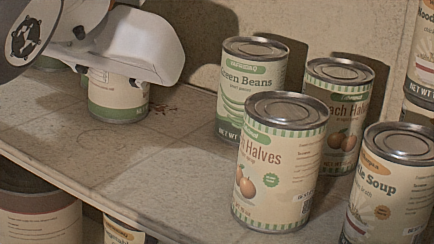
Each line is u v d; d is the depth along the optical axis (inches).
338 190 22.61
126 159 24.11
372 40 27.06
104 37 22.86
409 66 21.60
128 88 26.96
